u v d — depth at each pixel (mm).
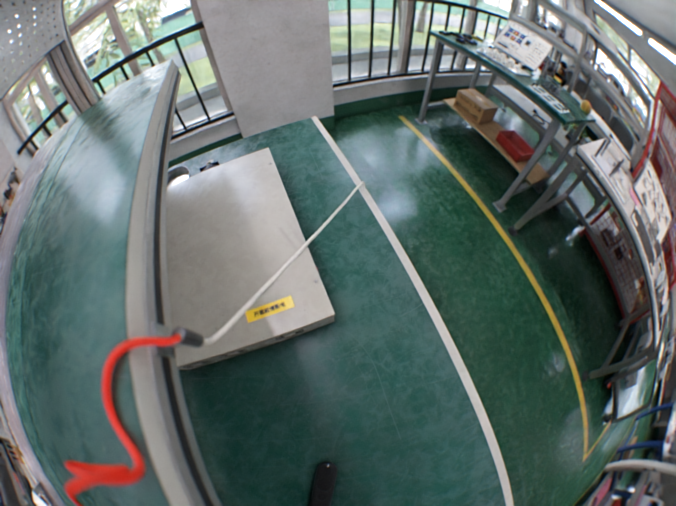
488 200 1544
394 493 303
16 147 793
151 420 128
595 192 1137
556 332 1053
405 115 2066
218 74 1433
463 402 374
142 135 275
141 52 971
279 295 437
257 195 553
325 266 536
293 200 630
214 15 945
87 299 162
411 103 2158
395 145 1858
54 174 285
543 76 988
